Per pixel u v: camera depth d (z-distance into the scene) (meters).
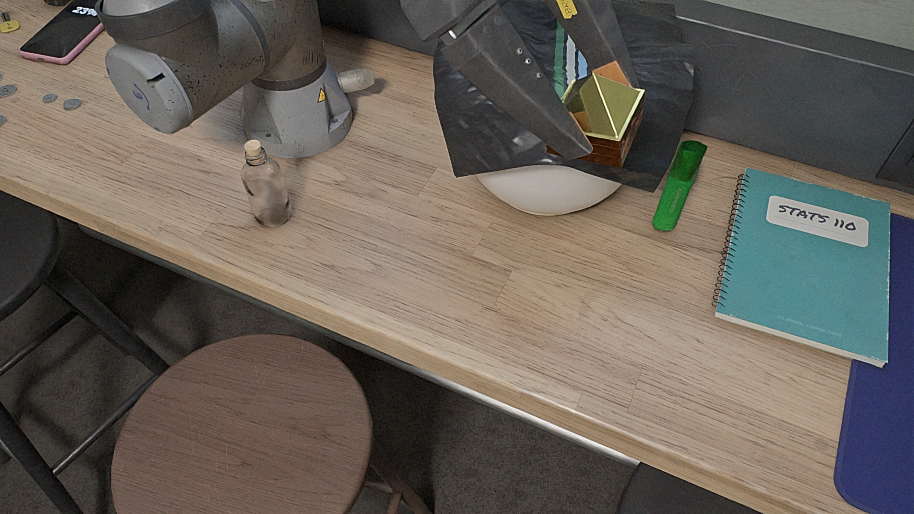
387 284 0.678
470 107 0.613
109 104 0.848
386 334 0.644
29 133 0.814
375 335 0.653
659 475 0.846
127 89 0.626
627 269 0.691
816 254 0.690
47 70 0.890
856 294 0.658
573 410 0.596
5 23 0.951
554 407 0.602
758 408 0.597
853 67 0.683
